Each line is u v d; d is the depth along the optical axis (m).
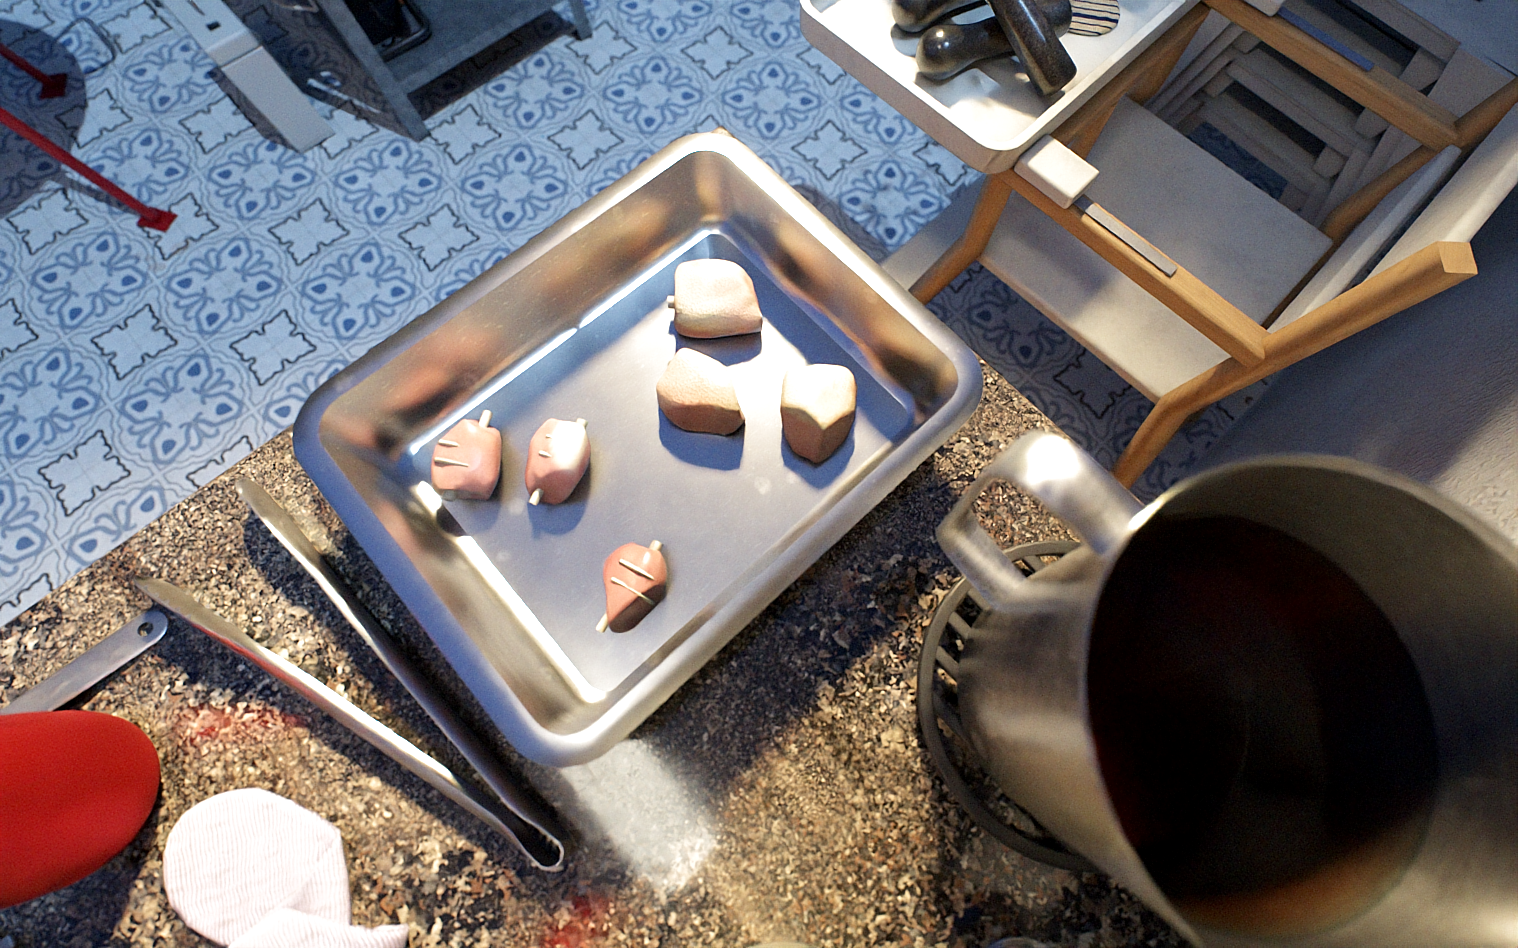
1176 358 0.773
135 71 1.599
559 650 0.400
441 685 0.395
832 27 0.646
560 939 0.357
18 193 1.487
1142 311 0.791
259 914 0.355
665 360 0.460
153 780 0.363
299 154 1.535
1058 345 1.424
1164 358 0.772
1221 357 0.774
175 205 1.486
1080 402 1.385
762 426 0.447
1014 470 0.233
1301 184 1.050
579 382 0.454
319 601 0.408
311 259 1.451
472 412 0.446
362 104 1.583
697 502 0.430
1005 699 0.278
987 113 0.647
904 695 0.398
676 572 0.416
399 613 0.407
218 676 0.394
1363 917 0.229
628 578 0.384
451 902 0.361
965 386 0.390
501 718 0.330
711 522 0.426
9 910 0.356
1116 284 0.801
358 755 0.382
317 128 1.515
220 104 1.574
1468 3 0.825
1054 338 1.429
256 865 0.362
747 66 1.642
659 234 0.471
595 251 0.440
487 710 0.331
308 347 1.387
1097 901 0.368
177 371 1.365
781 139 1.576
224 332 1.394
